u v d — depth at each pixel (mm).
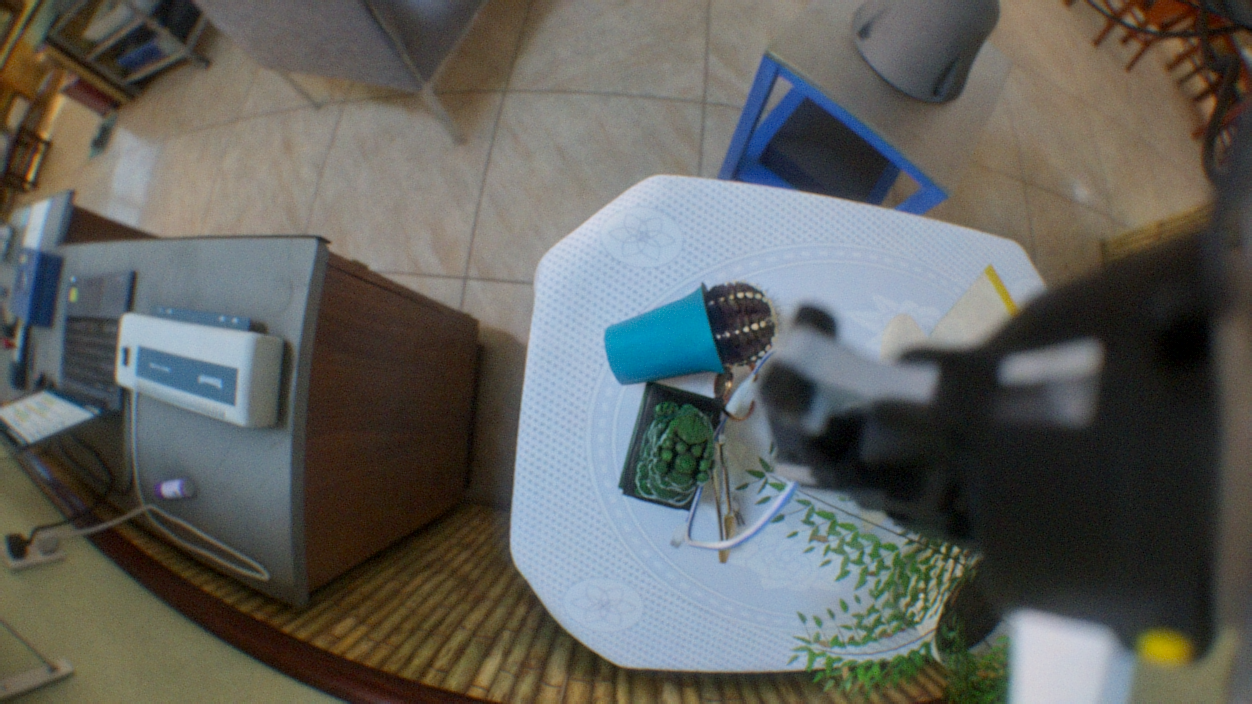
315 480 515
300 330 467
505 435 1206
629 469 428
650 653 466
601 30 1325
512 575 756
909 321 489
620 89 1300
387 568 673
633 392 498
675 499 386
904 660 323
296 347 466
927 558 351
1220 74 954
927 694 400
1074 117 1312
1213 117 74
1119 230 1262
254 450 454
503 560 819
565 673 475
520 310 1237
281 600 435
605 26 1326
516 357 1225
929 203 695
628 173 1272
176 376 396
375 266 1253
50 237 497
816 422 106
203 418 457
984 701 273
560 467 491
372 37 761
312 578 489
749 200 514
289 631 405
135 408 457
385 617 517
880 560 353
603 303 505
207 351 399
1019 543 53
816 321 104
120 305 457
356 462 621
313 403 512
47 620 145
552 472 490
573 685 451
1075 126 1307
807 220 514
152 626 277
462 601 621
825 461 144
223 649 316
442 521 982
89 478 445
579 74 1307
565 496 488
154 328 403
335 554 551
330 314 537
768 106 1293
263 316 470
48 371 465
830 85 649
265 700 274
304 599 453
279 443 455
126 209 1302
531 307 1238
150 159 1324
